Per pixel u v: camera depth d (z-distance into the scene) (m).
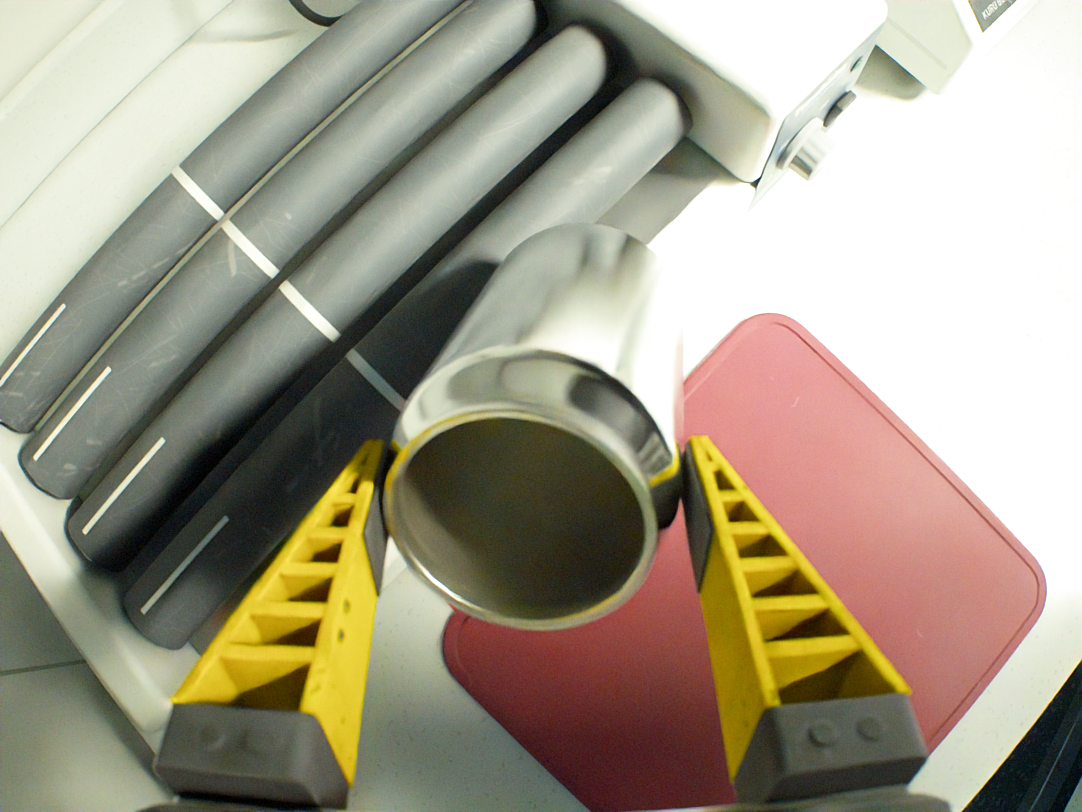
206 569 0.253
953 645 0.318
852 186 0.367
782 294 0.357
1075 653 0.315
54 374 0.278
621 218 0.314
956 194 0.364
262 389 0.270
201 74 0.400
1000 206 0.361
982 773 0.307
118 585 0.271
